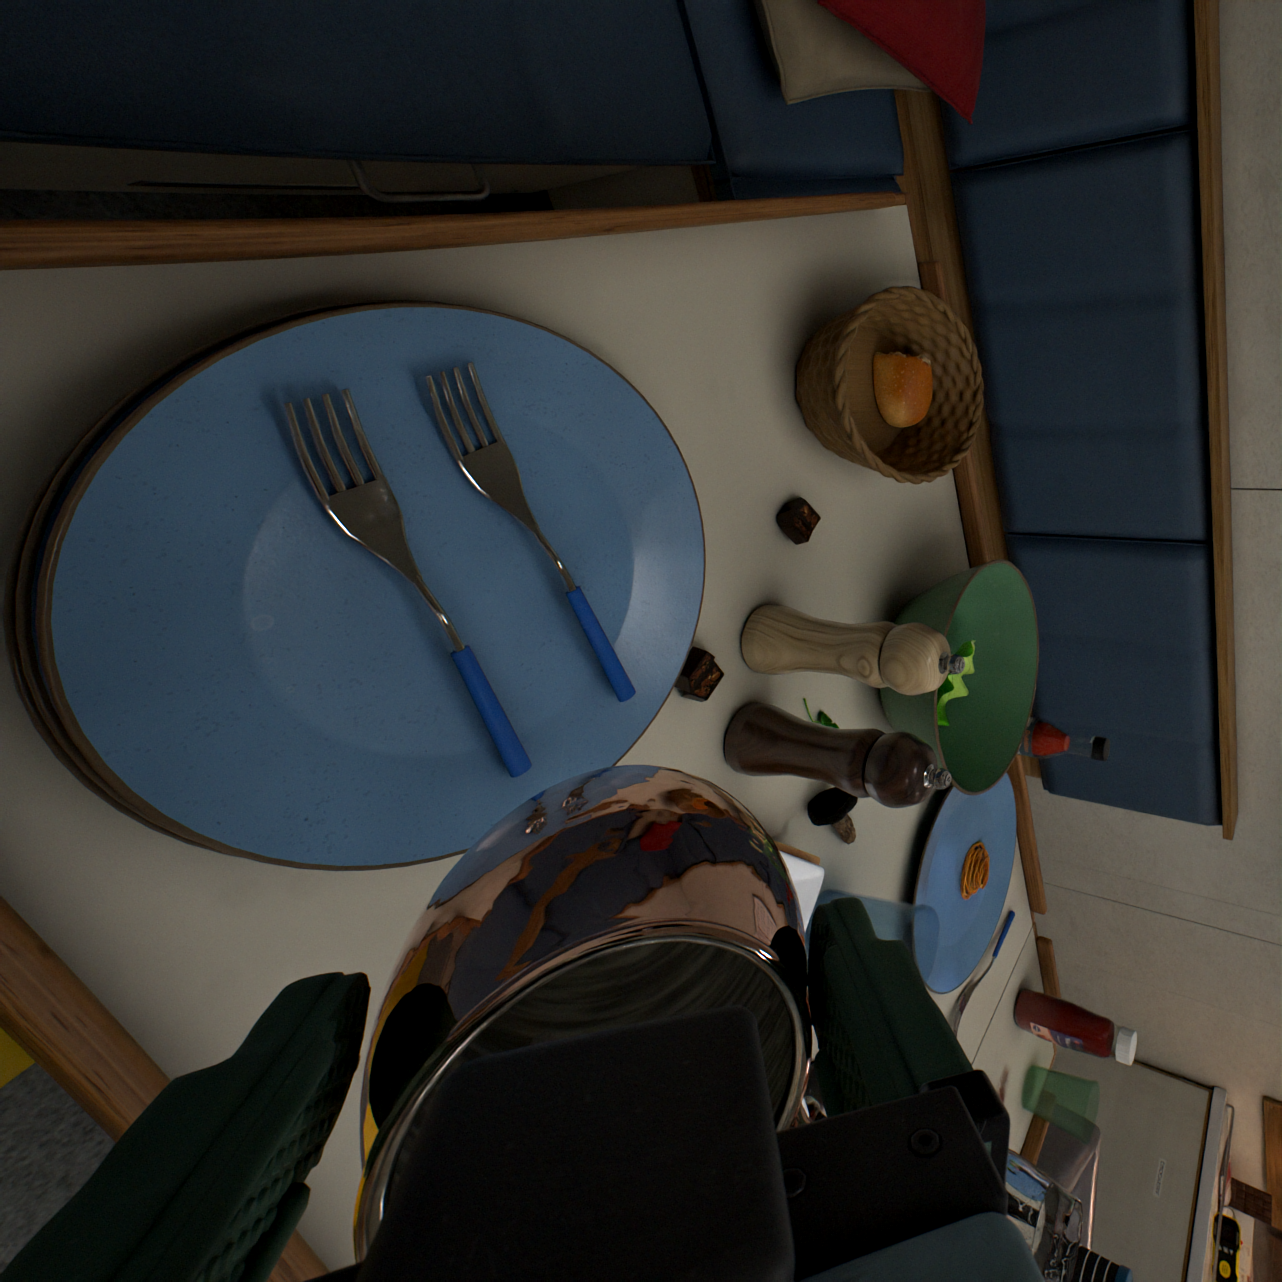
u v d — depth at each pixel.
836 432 0.607
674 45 0.836
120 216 0.796
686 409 0.528
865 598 0.734
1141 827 1.865
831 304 0.668
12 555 0.263
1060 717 1.715
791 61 0.915
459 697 0.375
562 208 1.101
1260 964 1.889
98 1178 0.103
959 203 1.330
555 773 0.414
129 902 0.304
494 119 0.671
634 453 0.453
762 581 0.604
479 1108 0.075
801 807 0.658
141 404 0.272
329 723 0.329
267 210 0.887
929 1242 0.087
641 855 0.163
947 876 0.890
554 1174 0.068
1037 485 1.490
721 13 0.894
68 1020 0.277
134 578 0.274
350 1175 0.374
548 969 0.137
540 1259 0.061
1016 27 1.176
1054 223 1.268
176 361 0.285
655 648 0.471
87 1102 0.292
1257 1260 2.243
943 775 0.514
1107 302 1.294
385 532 0.339
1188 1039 2.123
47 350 0.281
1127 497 1.421
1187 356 1.269
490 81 0.668
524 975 0.136
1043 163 1.247
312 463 0.314
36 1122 0.788
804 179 1.069
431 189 0.925
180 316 0.307
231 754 0.299
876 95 1.176
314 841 0.320
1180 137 1.153
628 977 0.231
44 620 0.256
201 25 0.520
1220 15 1.125
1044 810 1.983
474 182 0.913
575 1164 0.069
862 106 1.145
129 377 0.296
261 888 0.336
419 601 0.357
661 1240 0.063
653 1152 0.071
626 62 0.785
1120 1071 2.232
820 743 0.546
